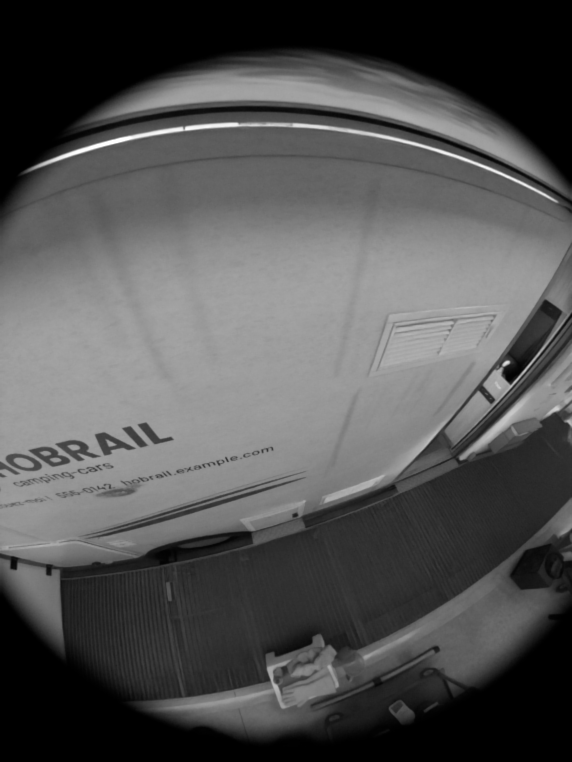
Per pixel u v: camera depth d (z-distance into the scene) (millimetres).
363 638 1204
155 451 599
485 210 344
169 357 406
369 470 1356
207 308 362
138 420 495
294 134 214
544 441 2135
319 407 676
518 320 665
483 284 494
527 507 1685
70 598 1214
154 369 413
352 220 319
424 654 1078
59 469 528
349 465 1159
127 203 220
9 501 560
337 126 181
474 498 1800
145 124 139
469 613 1225
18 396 338
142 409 475
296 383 567
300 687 883
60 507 678
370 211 314
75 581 1294
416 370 690
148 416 496
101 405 429
